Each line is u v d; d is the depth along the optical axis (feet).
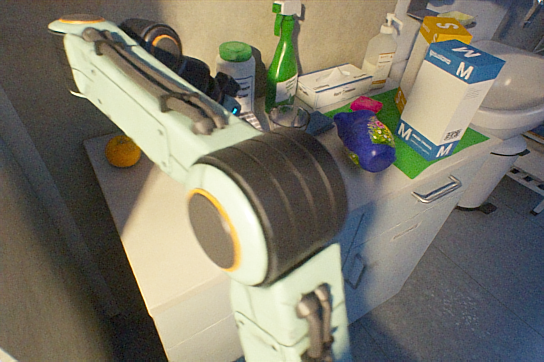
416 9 3.550
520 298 5.004
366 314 4.661
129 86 0.676
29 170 2.498
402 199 2.577
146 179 2.282
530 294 5.065
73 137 2.512
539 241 5.804
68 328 1.999
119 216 2.039
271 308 0.525
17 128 2.286
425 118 2.520
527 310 4.880
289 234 0.453
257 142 0.510
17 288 1.434
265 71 3.046
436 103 2.405
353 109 3.008
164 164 0.668
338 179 0.512
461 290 5.027
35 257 1.875
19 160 2.419
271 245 0.440
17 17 1.954
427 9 3.598
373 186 2.364
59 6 2.008
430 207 3.052
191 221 0.530
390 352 4.321
